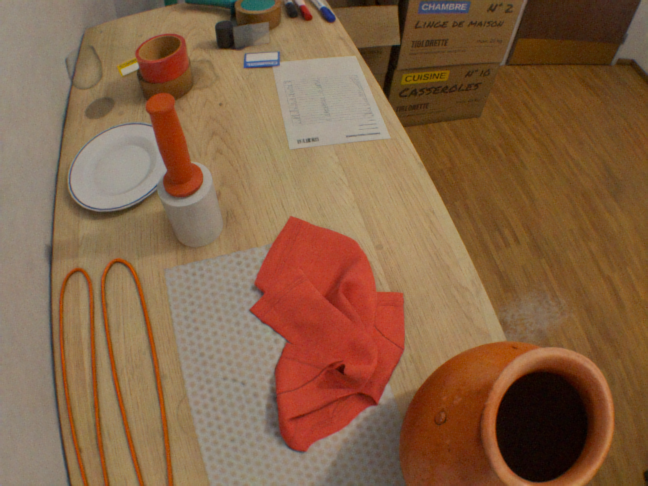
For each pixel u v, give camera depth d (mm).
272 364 535
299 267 600
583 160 1807
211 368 528
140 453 463
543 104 1994
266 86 797
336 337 532
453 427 359
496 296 1441
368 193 675
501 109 1942
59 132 734
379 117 762
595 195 1700
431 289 595
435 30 1409
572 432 423
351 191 676
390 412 506
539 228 1595
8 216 487
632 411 1199
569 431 428
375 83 812
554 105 1999
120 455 458
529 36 1968
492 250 1536
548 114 1956
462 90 1720
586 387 339
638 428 1161
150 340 536
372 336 553
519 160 1775
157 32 903
